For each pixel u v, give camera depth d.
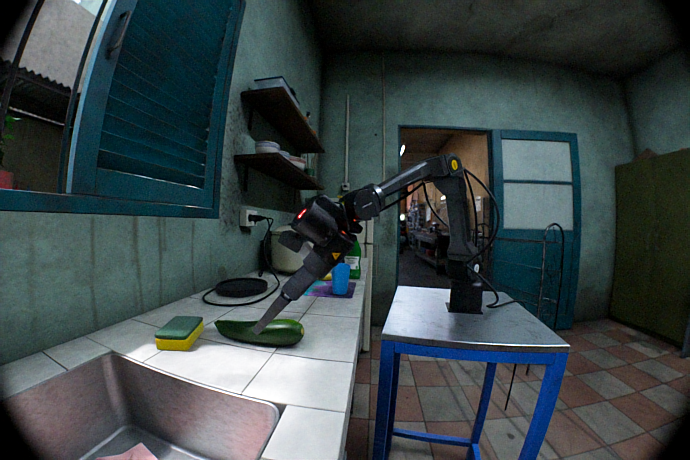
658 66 1.323
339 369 0.345
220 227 0.810
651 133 1.584
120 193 0.418
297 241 0.383
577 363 1.270
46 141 2.213
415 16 1.712
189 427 0.277
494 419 0.946
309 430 0.219
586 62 1.770
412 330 0.475
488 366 0.723
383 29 1.907
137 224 0.467
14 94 1.286
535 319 0.485
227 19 0.709
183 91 0.574
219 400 0.268
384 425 0.458
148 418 0.289
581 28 1.387
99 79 0.328
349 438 0.905
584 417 0.799
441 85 2.136
